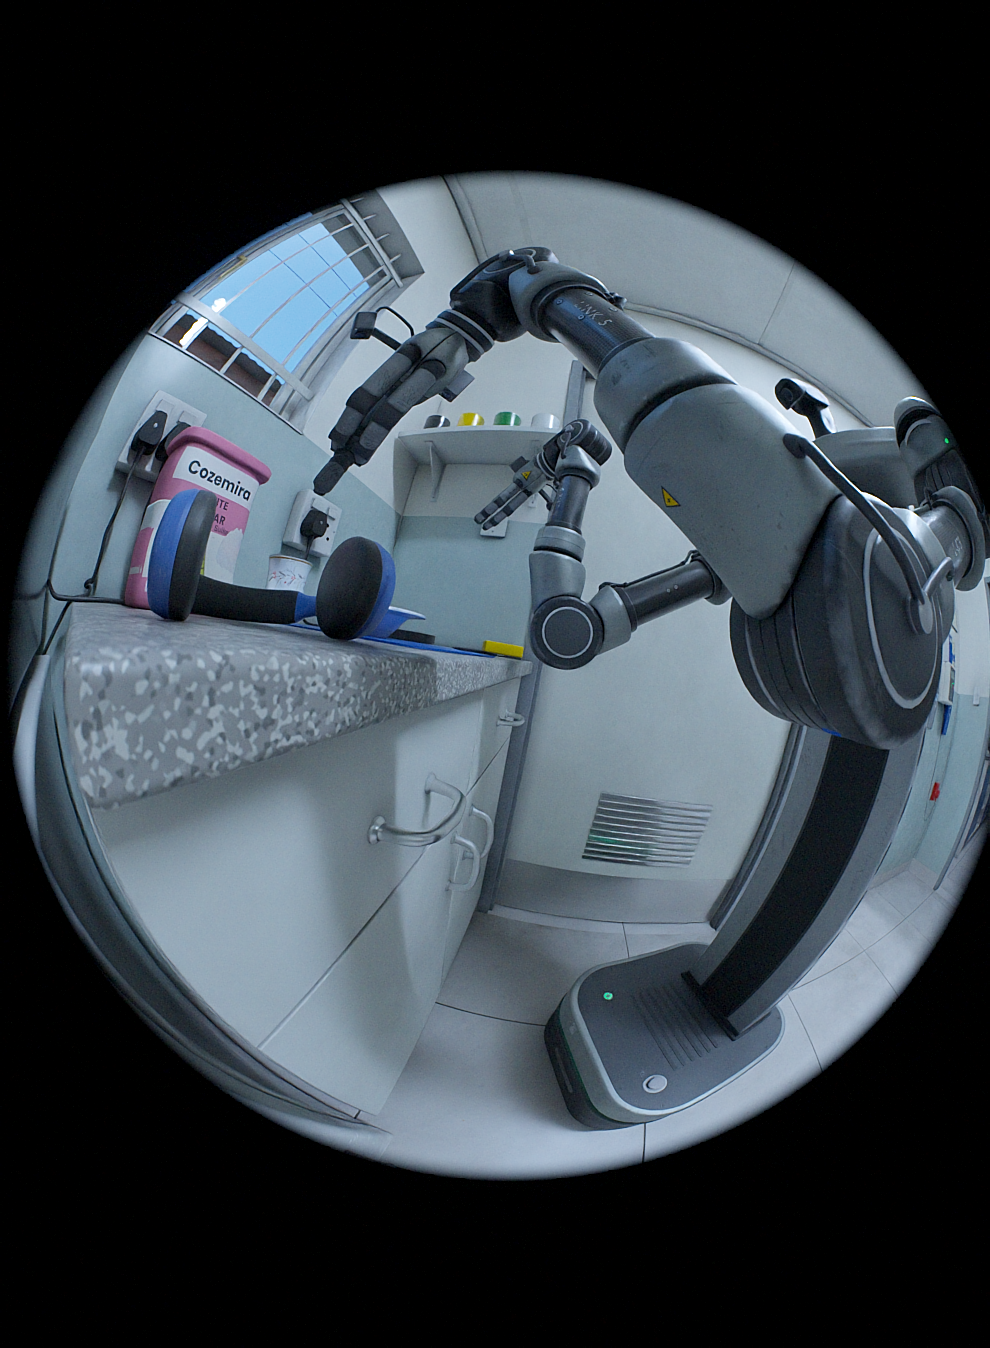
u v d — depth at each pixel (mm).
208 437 154
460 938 647
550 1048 349
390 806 204
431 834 190
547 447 458
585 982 447
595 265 466
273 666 69
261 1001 54
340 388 452
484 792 605
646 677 875
